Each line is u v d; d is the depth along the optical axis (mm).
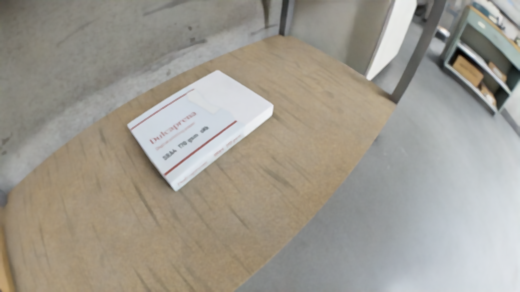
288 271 527
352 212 643
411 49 1599
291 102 626
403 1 634
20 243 266
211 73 634
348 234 596
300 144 532
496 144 899
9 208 311
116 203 402
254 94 580
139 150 495
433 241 549
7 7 170
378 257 540
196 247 367
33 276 229
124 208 398
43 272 249
